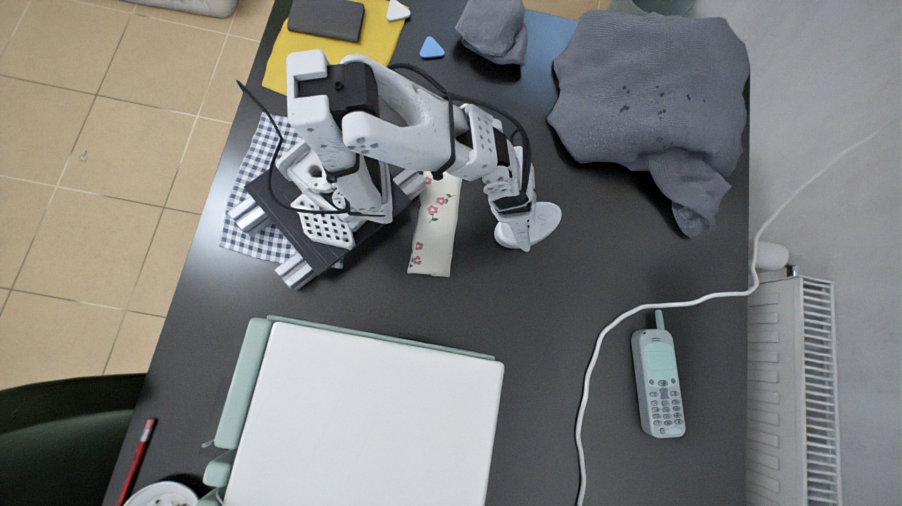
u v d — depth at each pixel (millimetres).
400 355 197
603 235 534
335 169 276
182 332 459
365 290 489
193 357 455
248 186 463
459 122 301
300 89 232
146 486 423
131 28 1310
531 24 595
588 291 515
